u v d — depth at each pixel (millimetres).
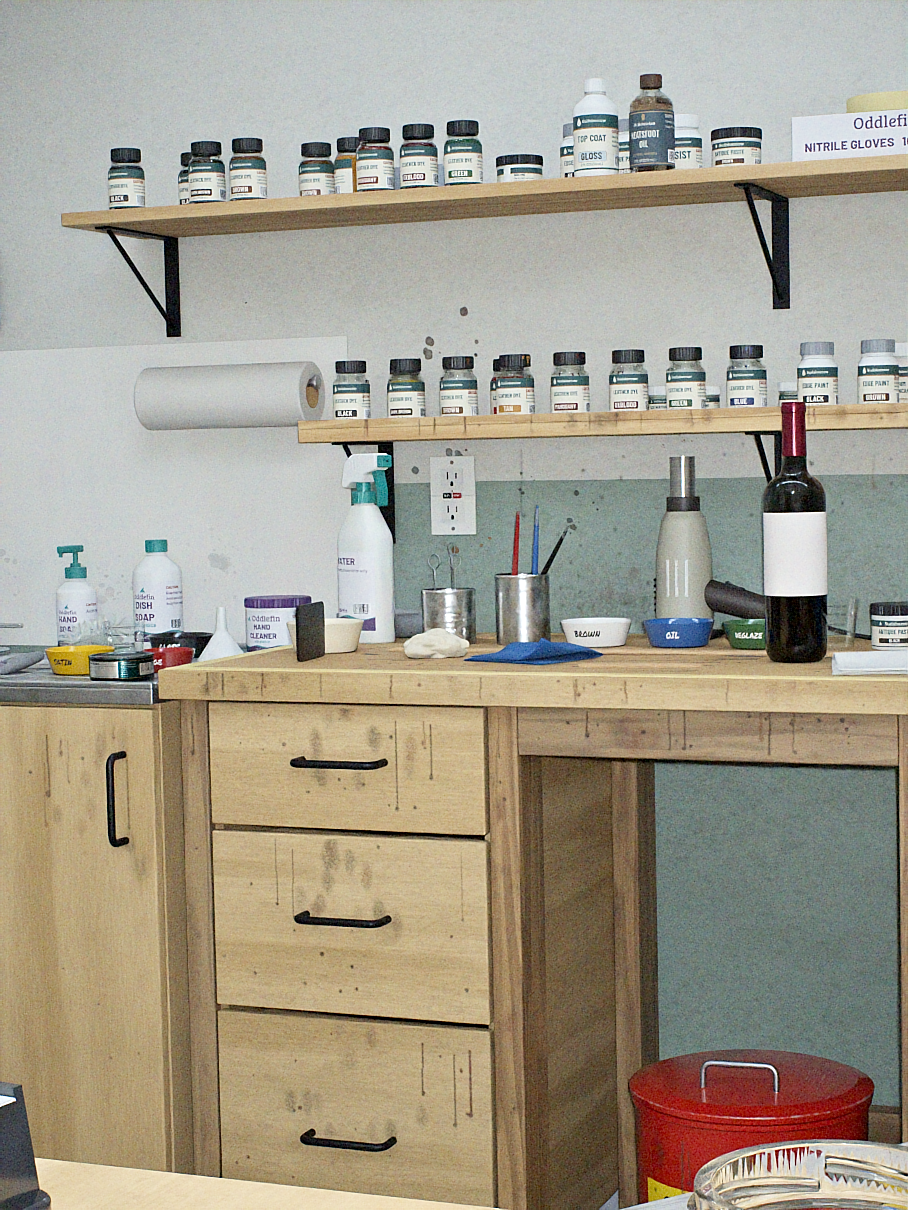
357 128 3333
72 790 2894
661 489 3198
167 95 3445
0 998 2956
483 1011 2715
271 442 3417
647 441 3201
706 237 3150
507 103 3245
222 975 2843
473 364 3141
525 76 3232
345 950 2777
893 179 2912
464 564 3317
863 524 3096
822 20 3070
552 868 2913
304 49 3356
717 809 3200
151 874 2859
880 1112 3085
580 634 2978
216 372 3316
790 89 3092
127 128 3475
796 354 3114
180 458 3476
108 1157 2911
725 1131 2674
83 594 3470
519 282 3256
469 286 3285
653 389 3120
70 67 3504
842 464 3101
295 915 2767
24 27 3530
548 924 2899
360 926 2725
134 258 3486
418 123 3095
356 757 2754
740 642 2902
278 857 2803
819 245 3092
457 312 3295
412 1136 2761
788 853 3166
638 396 3039
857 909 3135
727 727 2582
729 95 3124
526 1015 2712
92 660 2941
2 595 3612
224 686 2779
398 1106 2765
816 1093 2719
